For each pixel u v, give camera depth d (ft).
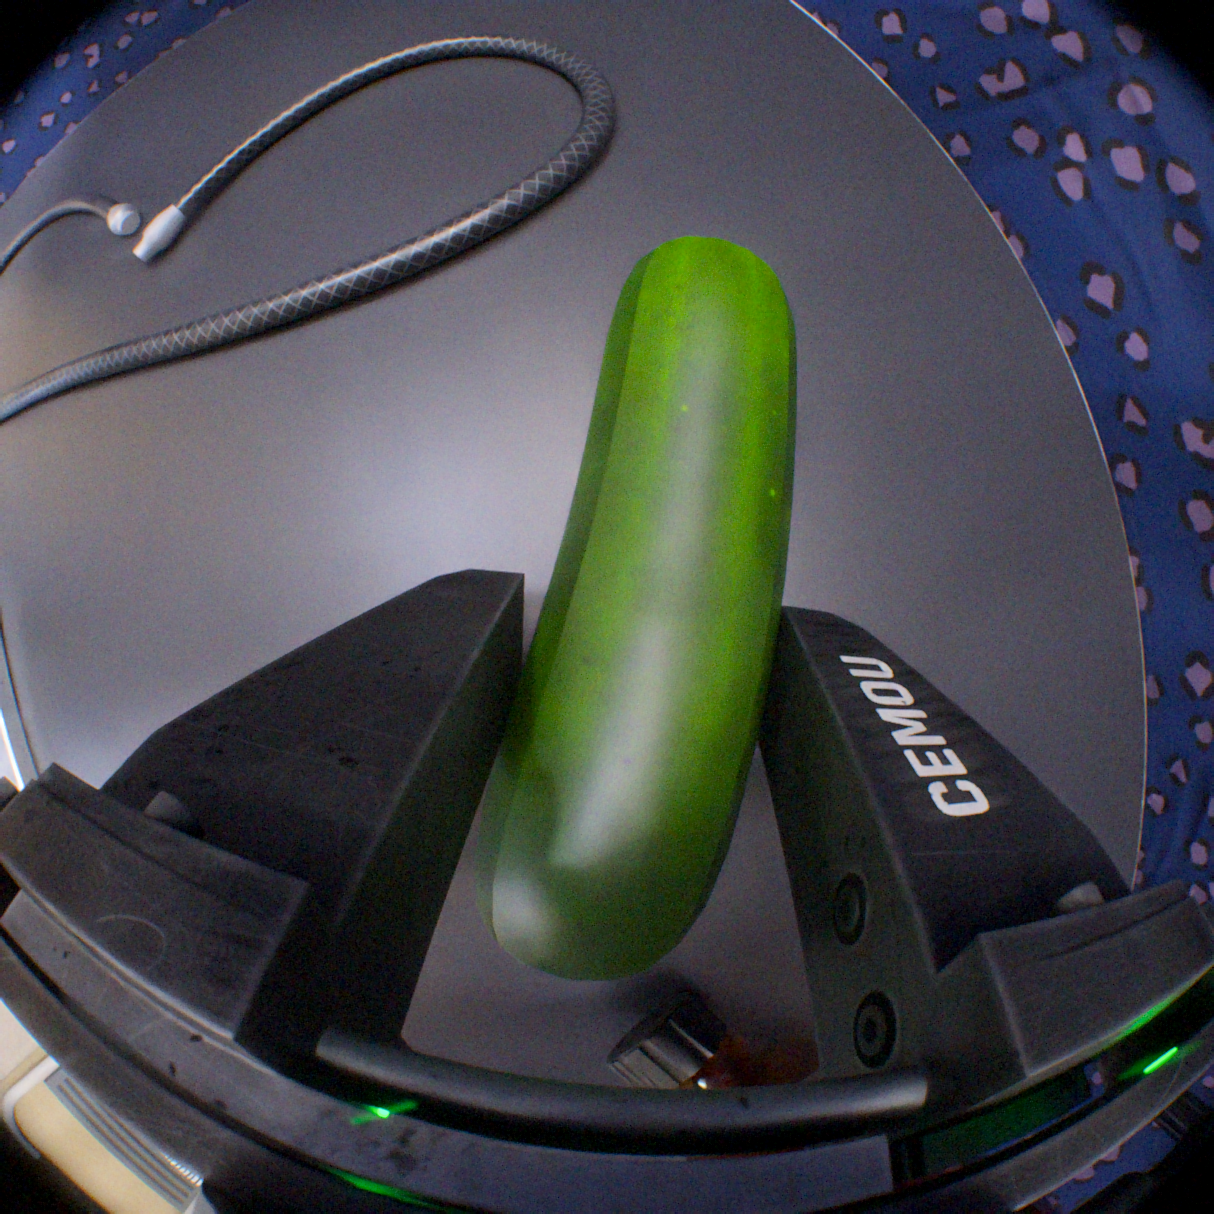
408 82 0.372
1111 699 0.446
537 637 0.297
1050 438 0.428
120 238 0.354
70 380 0.338
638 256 0.399
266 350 0.383
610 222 0.396
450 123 0.380
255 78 0.350
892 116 0.405
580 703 0.258
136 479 0.378
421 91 0.375
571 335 0.399
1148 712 0.449
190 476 0.383
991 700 0.432
